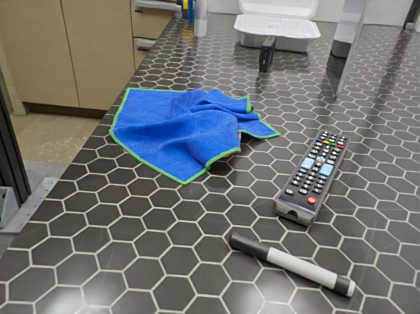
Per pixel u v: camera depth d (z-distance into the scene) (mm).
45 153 1887
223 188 445
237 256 356
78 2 1809
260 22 1108
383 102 714
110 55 1945
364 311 319
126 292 314
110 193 421
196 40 986
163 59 834
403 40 1130
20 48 1954
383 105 702
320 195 415
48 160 1838
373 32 1198
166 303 308
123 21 1845
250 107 608
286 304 317
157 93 667
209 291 321
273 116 628
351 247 380
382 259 370
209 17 1226
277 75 805
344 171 499
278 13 1099
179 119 511
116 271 331
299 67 861
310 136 577
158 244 361
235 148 468
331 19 1298
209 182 453
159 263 342
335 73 740
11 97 2138
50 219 380
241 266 346
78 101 2108
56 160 1843
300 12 1105
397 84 804
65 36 1904
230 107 596
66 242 356
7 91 2181
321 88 756
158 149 503
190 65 816
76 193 417
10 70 2047
